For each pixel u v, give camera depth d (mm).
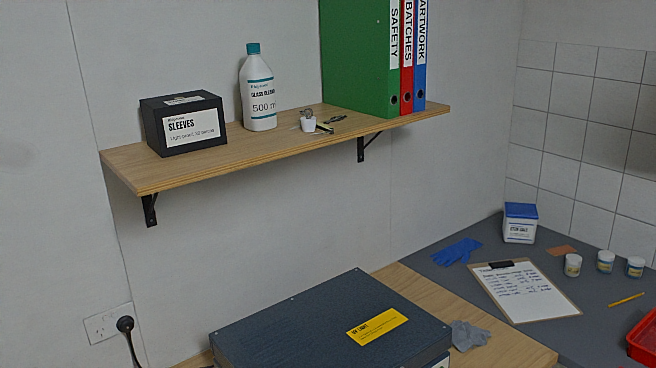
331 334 1171
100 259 1114
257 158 969
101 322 1148
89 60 982
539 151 1870
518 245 1812
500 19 1718
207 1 1091
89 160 1038
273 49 1224
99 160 1051
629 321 1392
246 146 1025
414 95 1200
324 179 1446
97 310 1144
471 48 1669
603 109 1633
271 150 995
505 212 1809
